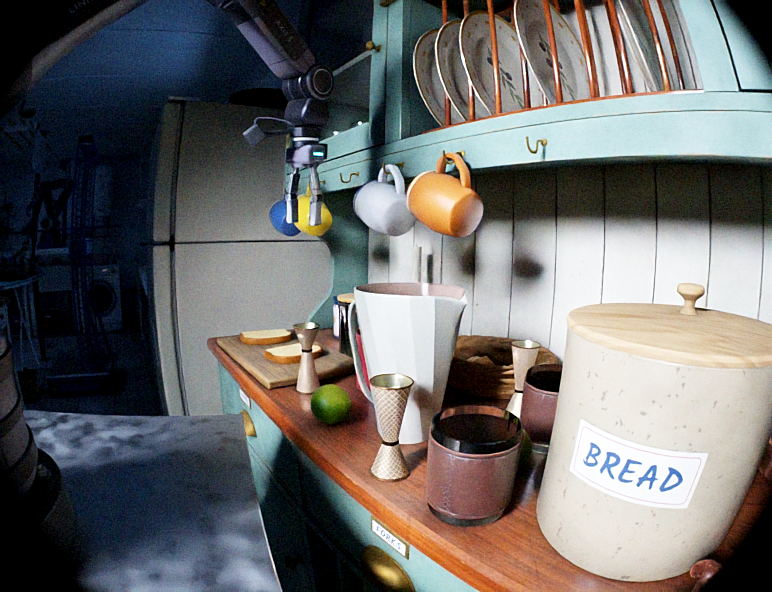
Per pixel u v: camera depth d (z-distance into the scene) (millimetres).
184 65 2084
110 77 1933
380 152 680
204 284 1035
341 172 786
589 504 236
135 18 1338
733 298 431
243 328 1119
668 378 195
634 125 332
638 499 201
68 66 1552
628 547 201
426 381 461
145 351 3579
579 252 665
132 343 3805
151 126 3297
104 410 2118
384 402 390
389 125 656
